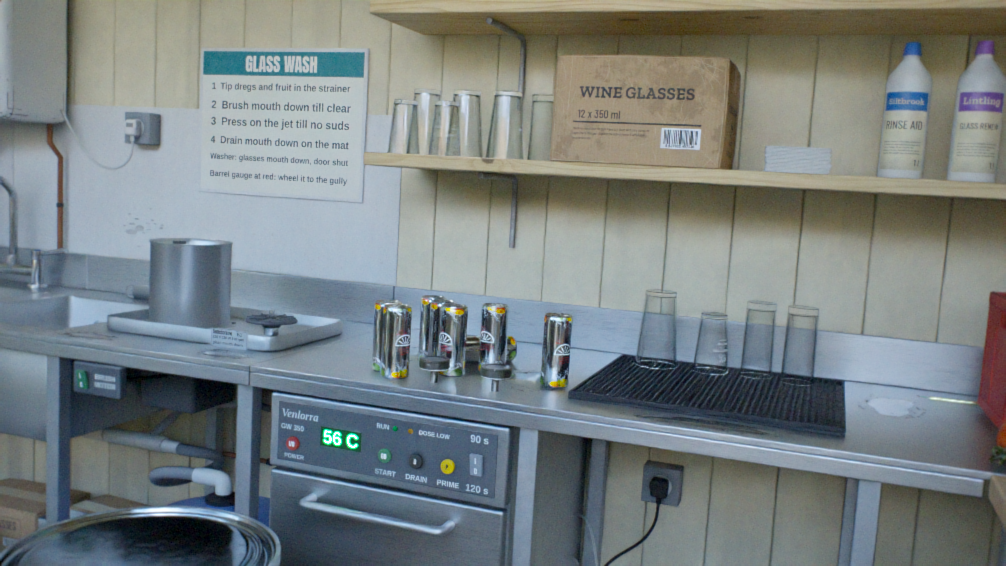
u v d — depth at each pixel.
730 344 1.997
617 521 2.134
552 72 2.101
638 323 2.063
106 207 2.573
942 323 1.863
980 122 1.638
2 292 2.556
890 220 1.881
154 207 2.516
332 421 1.679
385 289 2.277
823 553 1.980
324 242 2.340
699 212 2.012
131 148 2.446
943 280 1.859
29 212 2.672
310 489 1.710
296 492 1.721
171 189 2.491
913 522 1.912
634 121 1.776
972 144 1.646
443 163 1.916
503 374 1.607
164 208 2.504
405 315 1.670
